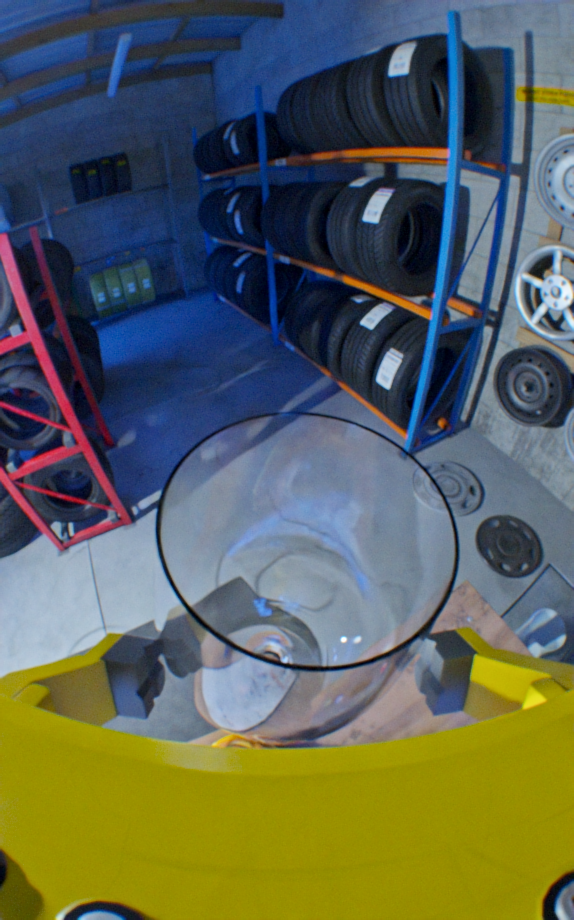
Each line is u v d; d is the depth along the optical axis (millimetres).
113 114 2745
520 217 1253
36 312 1850
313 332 2308
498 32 620
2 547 1531
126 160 2886
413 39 669
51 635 1286
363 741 369
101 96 2494
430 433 2176
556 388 1343
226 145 2256
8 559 1585
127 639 79
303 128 1434
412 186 1254
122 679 67
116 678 67
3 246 767
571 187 894
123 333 3799
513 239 1358
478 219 1481
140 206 3776
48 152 2683
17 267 843
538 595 813
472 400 2109
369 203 1372
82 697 60
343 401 2476
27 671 54
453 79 688
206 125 3372
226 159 2548
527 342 1515
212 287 3927
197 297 4539
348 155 1425
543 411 1440
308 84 1207
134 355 3294
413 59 695
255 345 3222
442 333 1632
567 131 746
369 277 1678
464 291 1817
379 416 2218
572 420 1313
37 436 1295
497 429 1992
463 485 1803
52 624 1328
